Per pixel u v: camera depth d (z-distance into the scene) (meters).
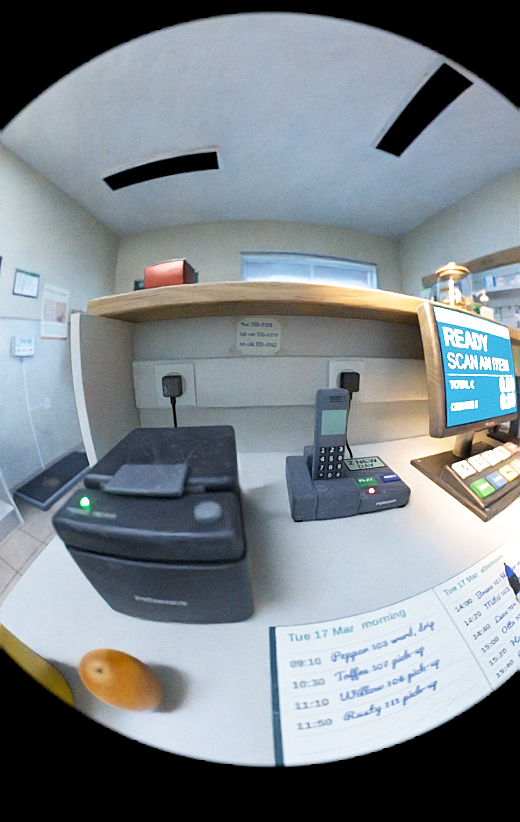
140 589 0.096
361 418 0.487
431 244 2.028
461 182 1.023
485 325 0.303
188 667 0.069
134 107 0.454
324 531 0.239
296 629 0.107
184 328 0.420
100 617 0.087
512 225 0.795
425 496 0.274
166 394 0.380
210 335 0.428
